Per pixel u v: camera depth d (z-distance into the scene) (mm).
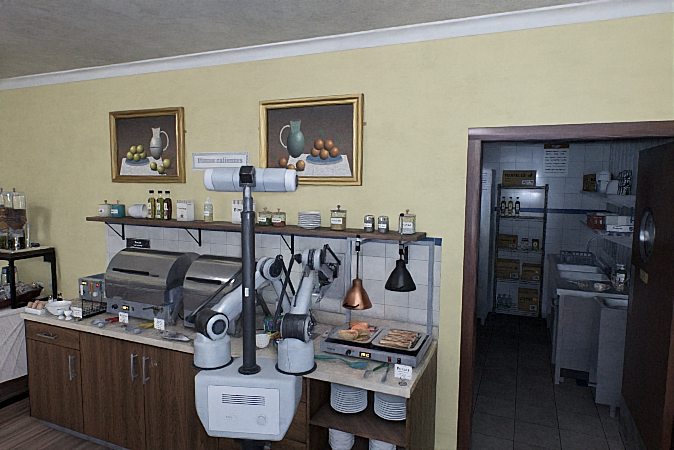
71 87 3686
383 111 2649
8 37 2765
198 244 3287
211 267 2723
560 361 3948
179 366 2561
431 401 2510
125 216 3439
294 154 2902
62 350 2966
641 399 2671
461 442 2620
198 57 3105
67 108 3726
